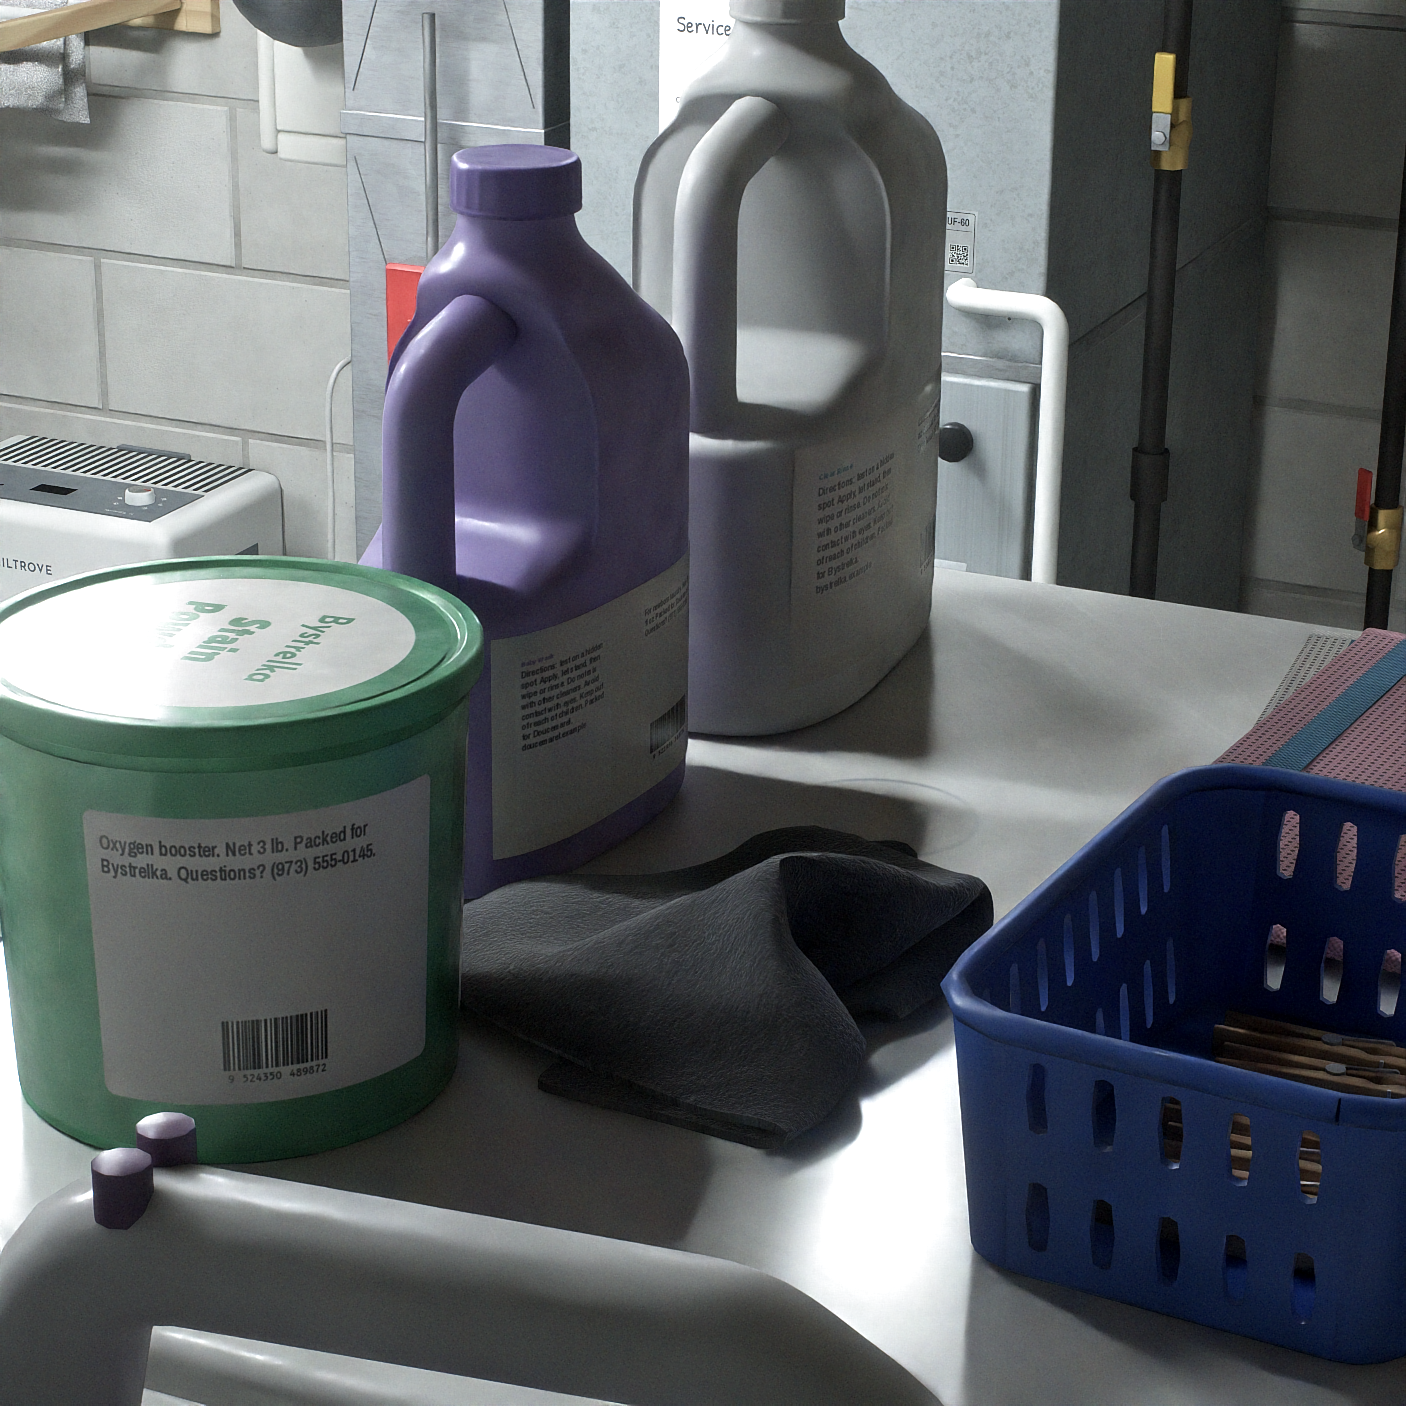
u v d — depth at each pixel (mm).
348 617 970
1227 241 3282
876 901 1032
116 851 903
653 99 2884
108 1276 638
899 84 2786
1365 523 3192
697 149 1197
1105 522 3057
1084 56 2787
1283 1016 1028
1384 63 3376
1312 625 1383
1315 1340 847
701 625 1234
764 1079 967
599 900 1065
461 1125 962
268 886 906
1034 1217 909
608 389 1090
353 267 3098
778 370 1245
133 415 4162
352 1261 620
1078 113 2796
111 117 4031
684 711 1184
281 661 934
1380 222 3432
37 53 3841
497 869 1103
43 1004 939
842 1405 590
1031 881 1132
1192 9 2769
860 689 1283
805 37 1234
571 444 1092
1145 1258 863
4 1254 657
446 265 1087
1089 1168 859
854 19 2784
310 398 4041
